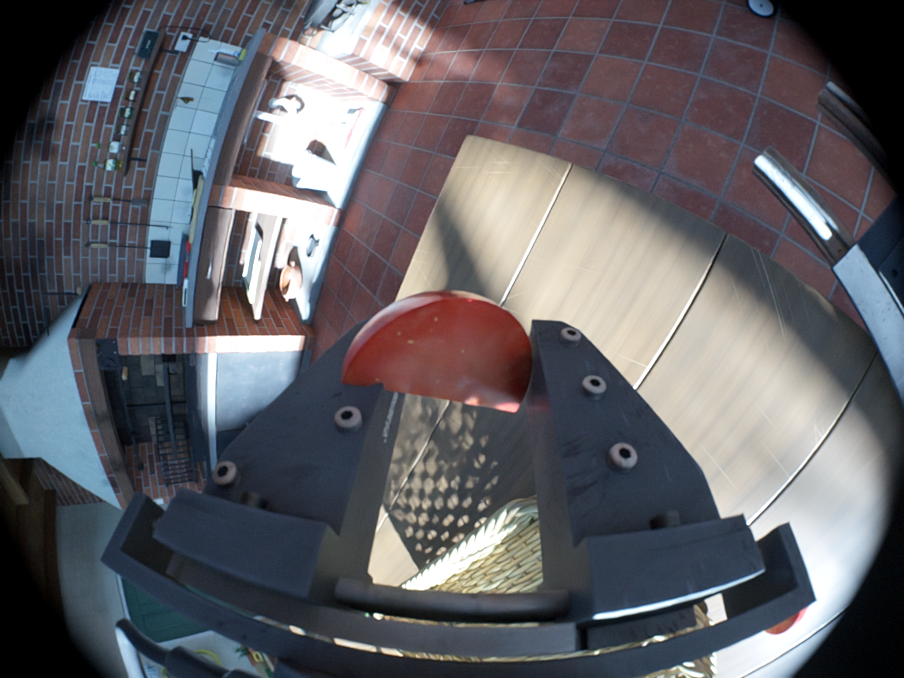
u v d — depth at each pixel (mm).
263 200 1567
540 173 270
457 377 89
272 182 1960
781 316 146
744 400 165
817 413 125
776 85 451
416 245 1496
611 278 234
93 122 928
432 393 89
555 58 950
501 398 100
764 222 580
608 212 231
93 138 982
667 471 57
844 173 373
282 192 1734
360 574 60
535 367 95
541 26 964
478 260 322
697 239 185
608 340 237
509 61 1094
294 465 62
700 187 695
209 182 1281
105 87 854
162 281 1811
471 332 84
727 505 166
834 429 115
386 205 1658
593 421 70
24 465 1199
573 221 252
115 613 1359
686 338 195
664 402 206
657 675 150
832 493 108
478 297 81
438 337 81
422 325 78
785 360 144
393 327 75
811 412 129
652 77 724
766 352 154
